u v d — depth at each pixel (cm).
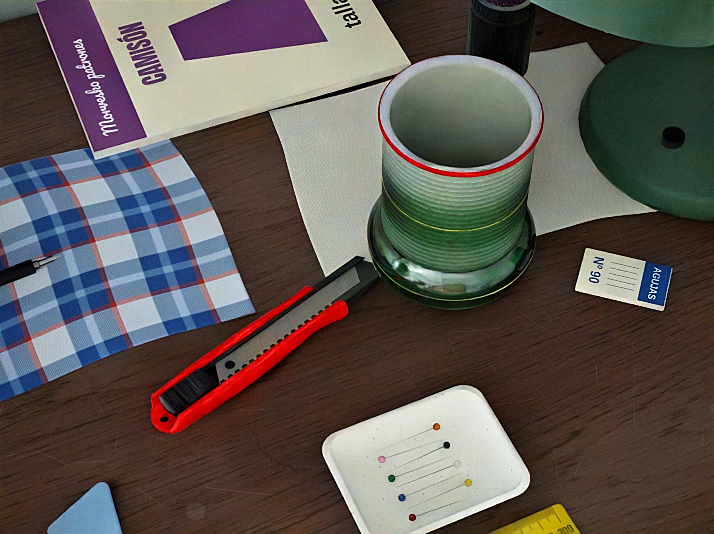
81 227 79.3
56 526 66.7
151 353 73.8
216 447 70.1
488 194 68.4
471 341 74.2
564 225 79.3
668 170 79.5
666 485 68.6
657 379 72.6
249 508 67.9
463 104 73.7
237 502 68.1
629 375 72.8
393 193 70.9
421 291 73.9
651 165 79.8
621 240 78.6
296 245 78.5
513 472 67.8
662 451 69.8
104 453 69.9
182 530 67.1
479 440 69.5
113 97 85.2
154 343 74.2
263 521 67.4
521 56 81.0
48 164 82.4
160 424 70.5
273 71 86.6
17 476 69.1
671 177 79.3
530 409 71.4
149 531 67.1
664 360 73.4
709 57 85.4
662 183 79.1
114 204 80.4
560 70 87.5
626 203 80.3
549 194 80.8
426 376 72.8
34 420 71.1
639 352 73.7
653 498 68.1
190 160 82.7
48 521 67.5
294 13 90.1
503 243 72.7
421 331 74.6
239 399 71.9
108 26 89.4
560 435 70.4
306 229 79.2
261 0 90.9
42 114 85.2
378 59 87.2
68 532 66.5
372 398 71.9
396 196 70.8
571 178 81.6
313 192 81.0
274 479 68.9
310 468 69.3
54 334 74.5
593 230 79.1
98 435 70.6
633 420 71.0
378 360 73.4
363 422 69.1
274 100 84.9
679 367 73.1
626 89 83.6
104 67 86.9
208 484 68.7
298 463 69.5
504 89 71.4
